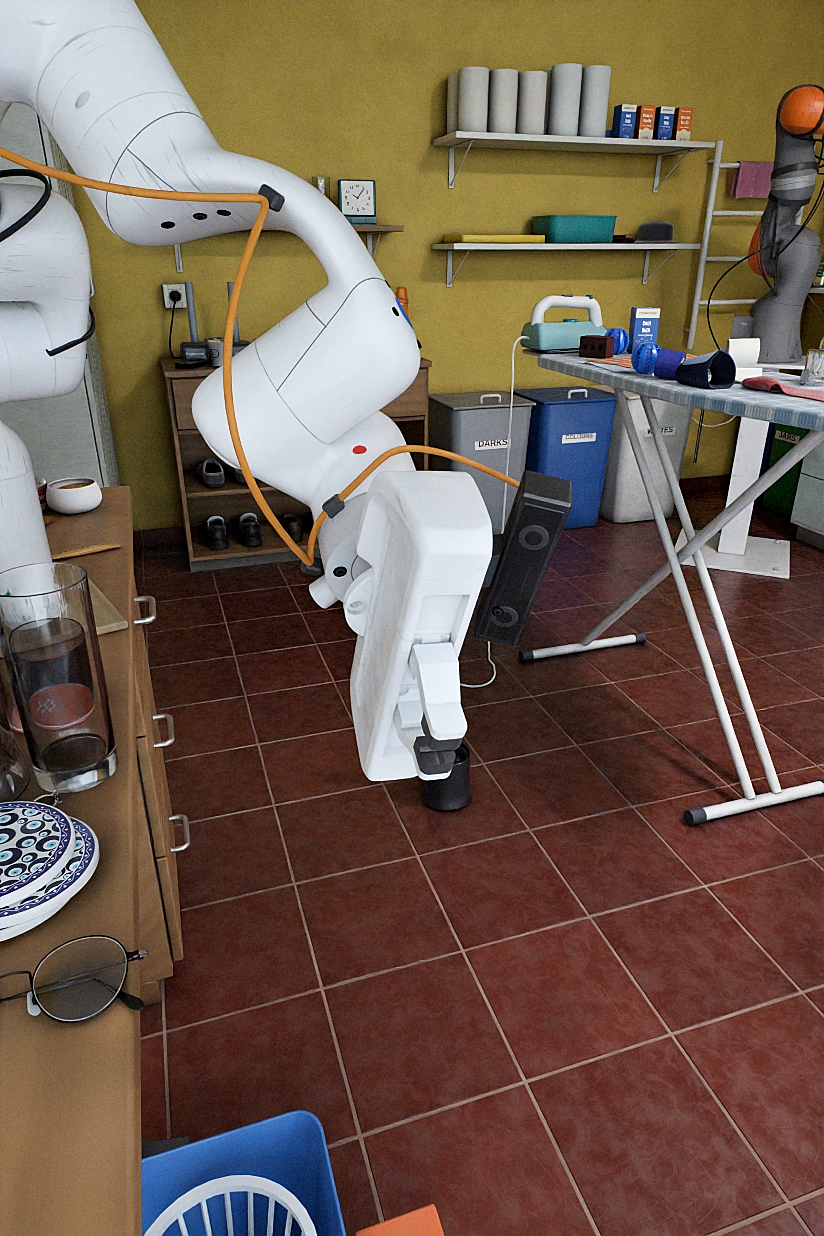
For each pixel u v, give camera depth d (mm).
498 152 3148
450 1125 1124
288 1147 902
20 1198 338
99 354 2992
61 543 1095
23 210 674
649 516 3659
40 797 578
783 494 3713
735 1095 1165
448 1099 1157
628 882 1554
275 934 1435
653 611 2732
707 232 3482
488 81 2840
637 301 3587
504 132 2900
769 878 1566
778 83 3391
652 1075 1192
